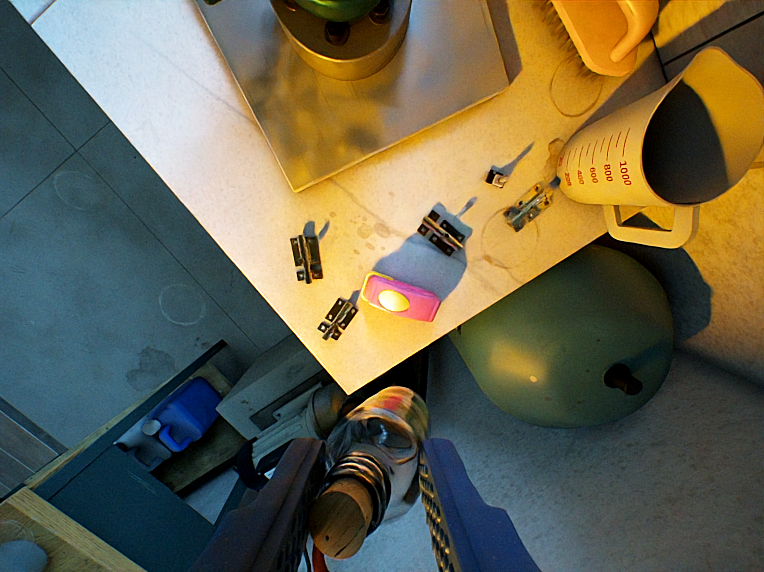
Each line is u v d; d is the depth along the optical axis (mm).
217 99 348
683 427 539
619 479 531
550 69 355
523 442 700
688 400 570
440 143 373
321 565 504
